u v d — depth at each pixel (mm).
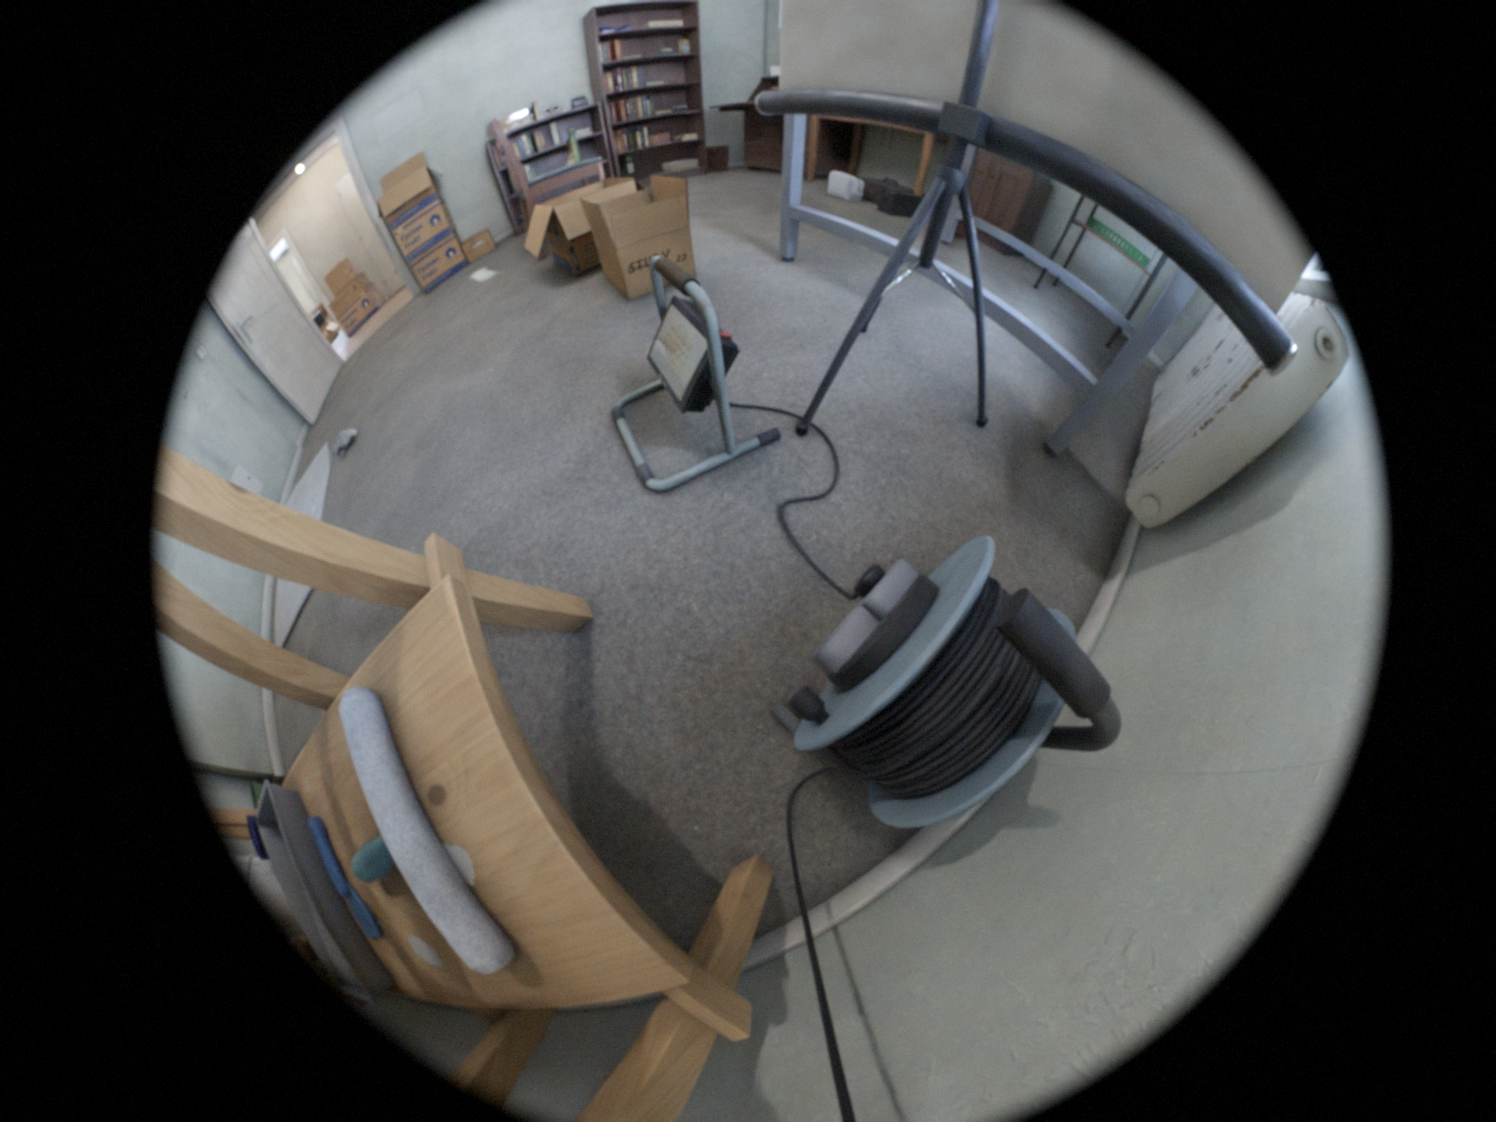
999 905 172
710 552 543
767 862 368
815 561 540
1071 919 98
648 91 1019
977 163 912
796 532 558
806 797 408
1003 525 573
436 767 150
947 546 554
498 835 139
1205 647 180
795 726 431
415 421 698
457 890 97
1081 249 1016
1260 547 135
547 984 83
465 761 157
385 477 616
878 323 804
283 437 554
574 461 611
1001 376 752
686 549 544
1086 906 99
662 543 547
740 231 1108
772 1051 91
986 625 227
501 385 721
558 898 126
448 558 258
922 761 218
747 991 201
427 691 172
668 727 442
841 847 377
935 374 728
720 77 1104
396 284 1704
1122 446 699
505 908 112
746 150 1833
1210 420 214
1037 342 513
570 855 143
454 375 770
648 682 466
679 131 1544
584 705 447
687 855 368
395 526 554
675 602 512
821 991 112
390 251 869
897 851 364
